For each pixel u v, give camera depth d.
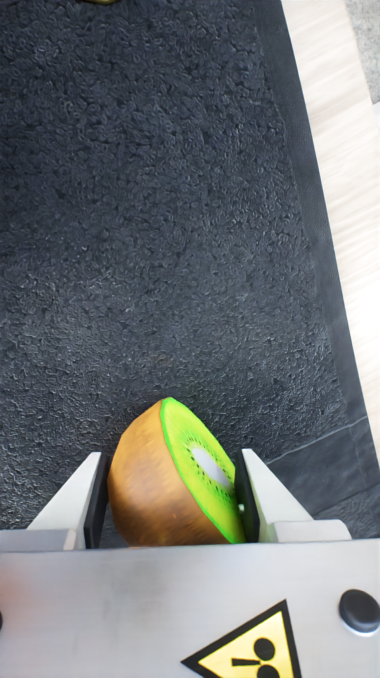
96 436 0.145
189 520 0.100
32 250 0.118
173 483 0.101
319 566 0.066
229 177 0.125
